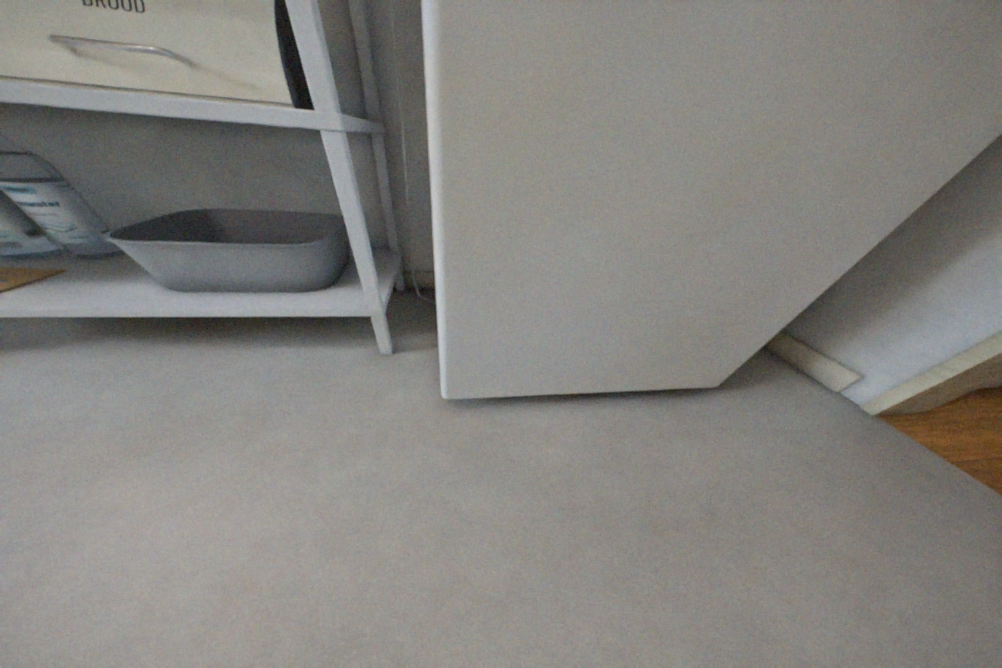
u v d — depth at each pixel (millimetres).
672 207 324
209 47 394
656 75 239
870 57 246
